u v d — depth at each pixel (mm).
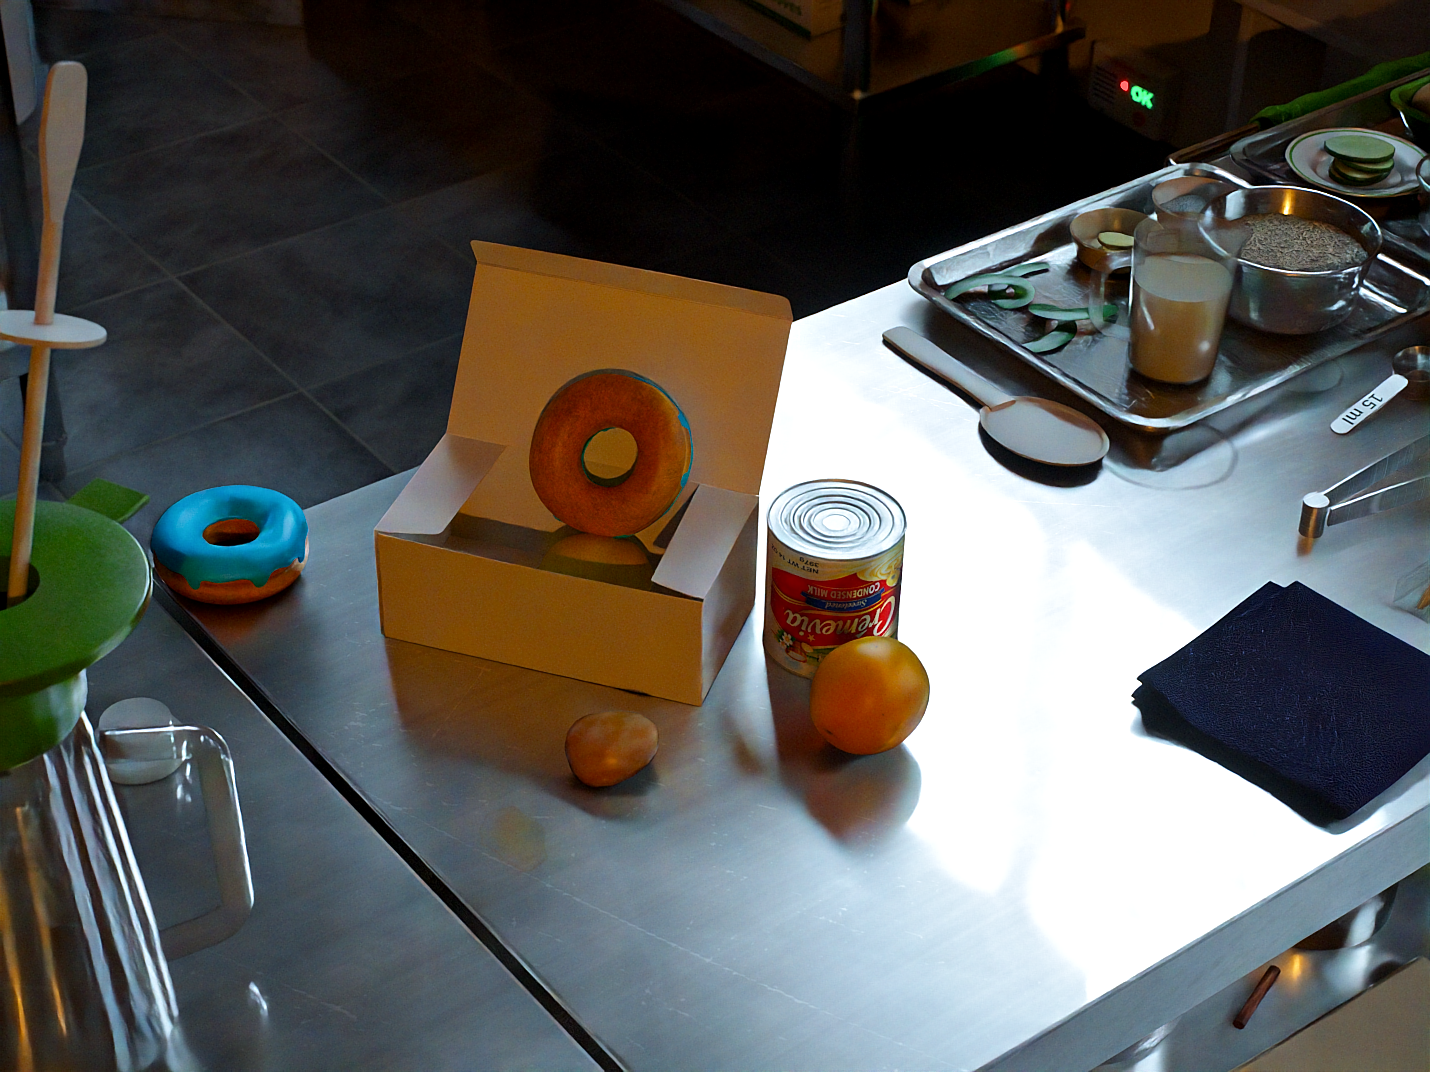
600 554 1513
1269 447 1712
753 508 1510
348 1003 1288
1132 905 1356
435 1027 1276
